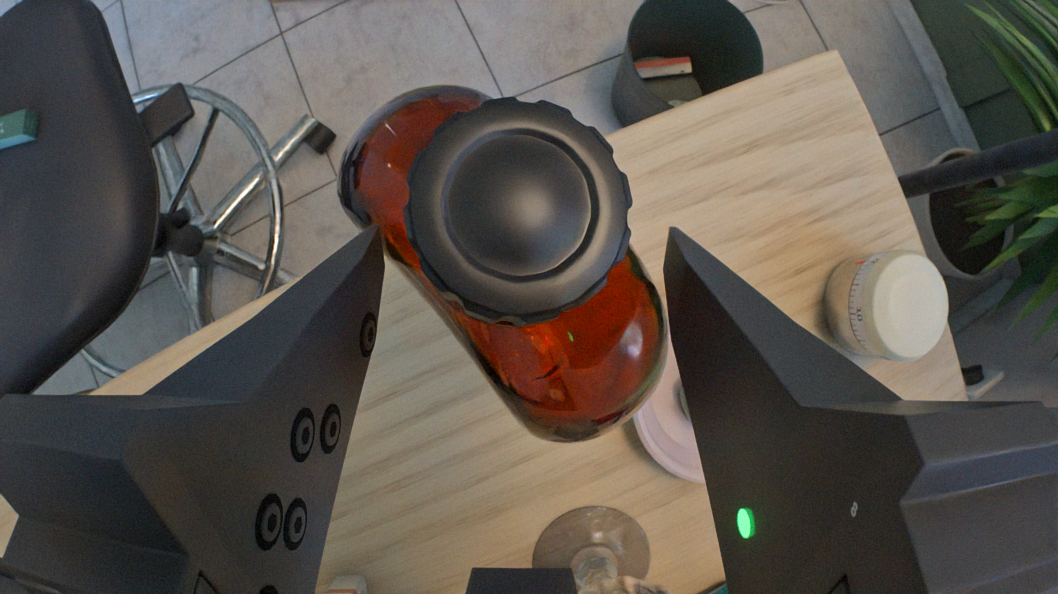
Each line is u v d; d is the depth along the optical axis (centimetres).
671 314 12.2
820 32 114.9
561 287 8.7
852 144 36.6
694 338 11.0
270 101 112.3
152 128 54.3
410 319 36.1
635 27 93.8
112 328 112.1
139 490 5.2
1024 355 84.1
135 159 45.7
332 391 10.3
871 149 36.6
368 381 36.0
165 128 54.3
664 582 36.7
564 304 8.8
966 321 112.0
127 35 111.1
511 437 36.3
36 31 43.1
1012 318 100.4
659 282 36.4
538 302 8.7
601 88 113.9
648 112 96.4
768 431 8.4
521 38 113.4
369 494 36.2
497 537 36.4
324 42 112.4
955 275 96.7
